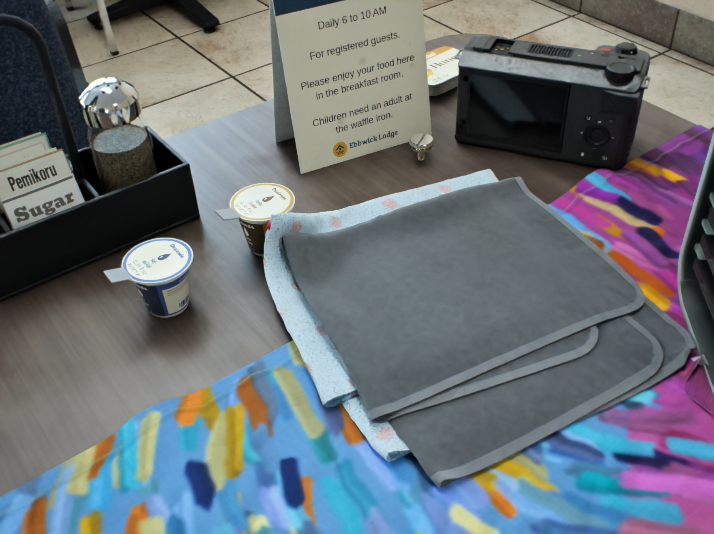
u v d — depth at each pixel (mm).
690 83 2147
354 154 551
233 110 2125
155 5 2598
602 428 371
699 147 545
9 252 441
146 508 348
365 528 337
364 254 456
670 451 360
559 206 501
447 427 368
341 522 339
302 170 539
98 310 445
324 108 526
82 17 2621
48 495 354
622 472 353
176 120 2096
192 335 428
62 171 456
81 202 466
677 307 430
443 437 364
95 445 374
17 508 350
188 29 2521
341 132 539
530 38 2386
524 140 540
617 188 502
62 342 427
